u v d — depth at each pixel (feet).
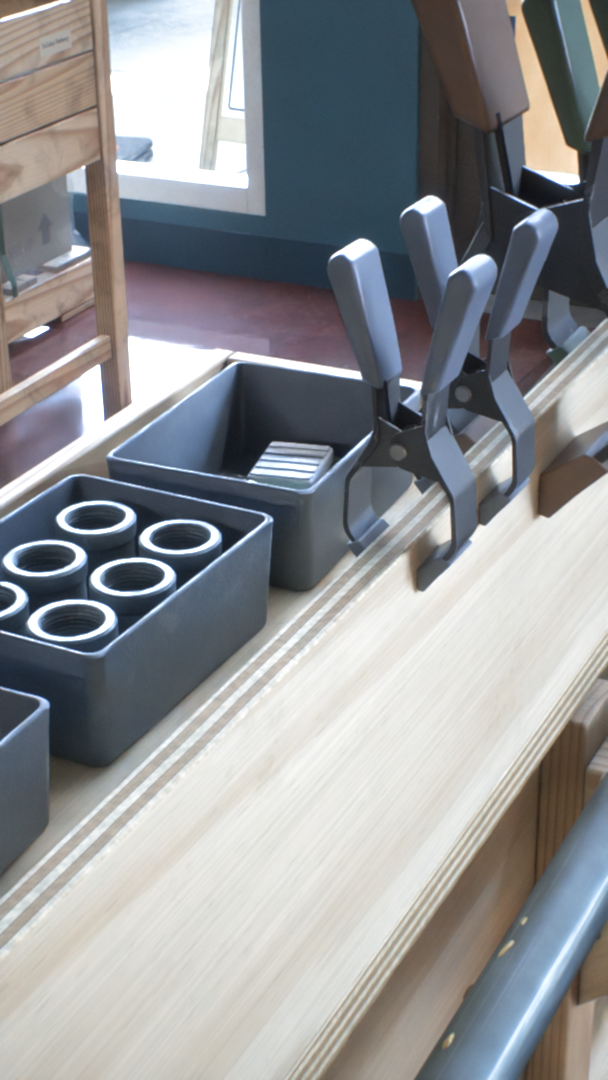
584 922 1.964
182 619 2.215
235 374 2.898
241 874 1.498
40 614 2.185
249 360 3.048
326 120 12.287
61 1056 1.278
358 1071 1.971
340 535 2.591
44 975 1.235
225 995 1.515
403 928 1.896
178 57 20.252
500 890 2.336
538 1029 1.838
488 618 1.958
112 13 22.816
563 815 2.402
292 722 1.534
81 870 1.262
